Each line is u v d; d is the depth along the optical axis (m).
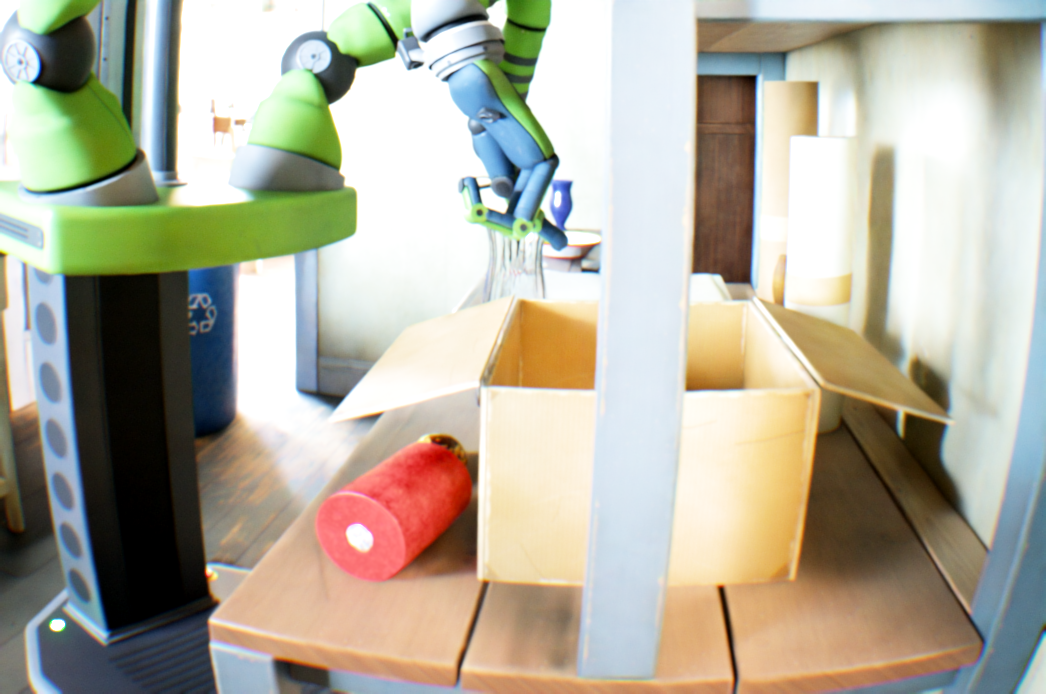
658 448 0.391
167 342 1.225
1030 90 0.517
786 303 0.793
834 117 1.098
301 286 3.152
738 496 0.486
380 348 3.097
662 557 0.382
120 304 1.161
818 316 0.758
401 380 0.579
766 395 0.493
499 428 0.512
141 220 0.911
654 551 0.383
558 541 0.497
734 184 1.587
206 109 9.566
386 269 3.128
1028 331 0.480
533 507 0.502
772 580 0.474
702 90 1.617
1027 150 0.516
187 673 0.971
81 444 1.064
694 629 0.425
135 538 1.108
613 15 0.419
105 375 1.120
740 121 1.598
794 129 1.003
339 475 0.667
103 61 1.175
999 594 0.350
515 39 1.487
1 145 2.568
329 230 1.170
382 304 3.115
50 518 1.786
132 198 0.925
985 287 0.565
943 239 0.668
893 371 0.585
